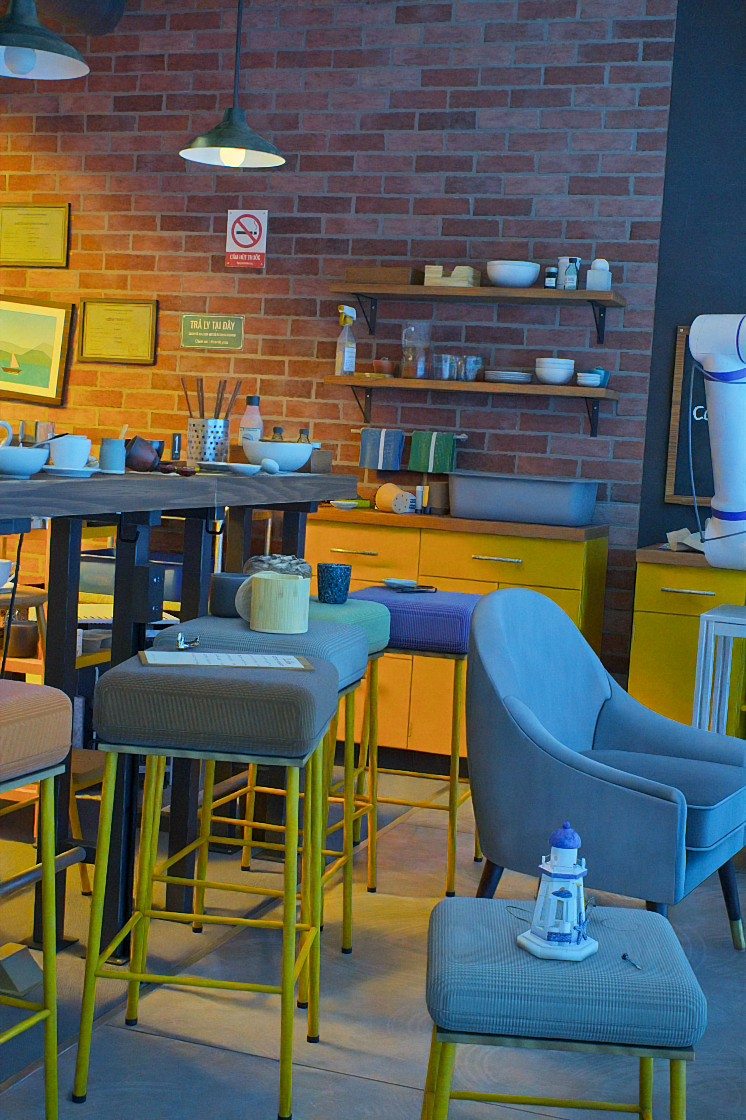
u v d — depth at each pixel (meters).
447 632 3.930
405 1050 2.965
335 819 4.692
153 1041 2.934
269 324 5.792
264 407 5.818
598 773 3.151
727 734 4.918
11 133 6.112
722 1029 3.171
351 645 3.280
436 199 5.550
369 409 5.674
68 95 6.019
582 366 5.411
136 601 3.279
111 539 5.965
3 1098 2.652
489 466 5.542
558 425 5.450
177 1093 2.714
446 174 5.536
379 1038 3.016
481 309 5.520
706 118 5.221
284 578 3.265
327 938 3.590
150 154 5.916
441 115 5.526
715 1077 2.925
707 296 5.254
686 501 5.234
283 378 5.788
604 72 5.328
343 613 3.651
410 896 3.956
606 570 5.423
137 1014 3.062
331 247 5.694
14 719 2.277
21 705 2.307
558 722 3.670
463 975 2.096
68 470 2.940
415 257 5.591
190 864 3.671
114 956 3.358
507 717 3.241
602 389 5.139
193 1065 2.836
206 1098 2.701
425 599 4.009
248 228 5.793
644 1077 2.437
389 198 5.610
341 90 5.648
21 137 6.095
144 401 5.983
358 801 3.968
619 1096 2.813
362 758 4.377
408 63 5.555
